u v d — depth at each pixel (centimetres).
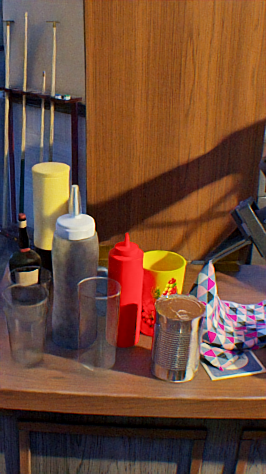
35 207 111.9
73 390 82.8
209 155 108.6
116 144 111.0
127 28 100.2
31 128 318.1
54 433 96.1
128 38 101.0
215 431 90.5
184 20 97.7
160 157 110.6
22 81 315.7
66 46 280.2
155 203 115.4
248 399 77.7
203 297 90.3
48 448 97.4
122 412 81.9
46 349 93.4
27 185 332.6
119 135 110.0
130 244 90.2
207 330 88.6
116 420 93.0
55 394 82.9
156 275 90.5
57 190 108.9
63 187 109.4
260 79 99.9
